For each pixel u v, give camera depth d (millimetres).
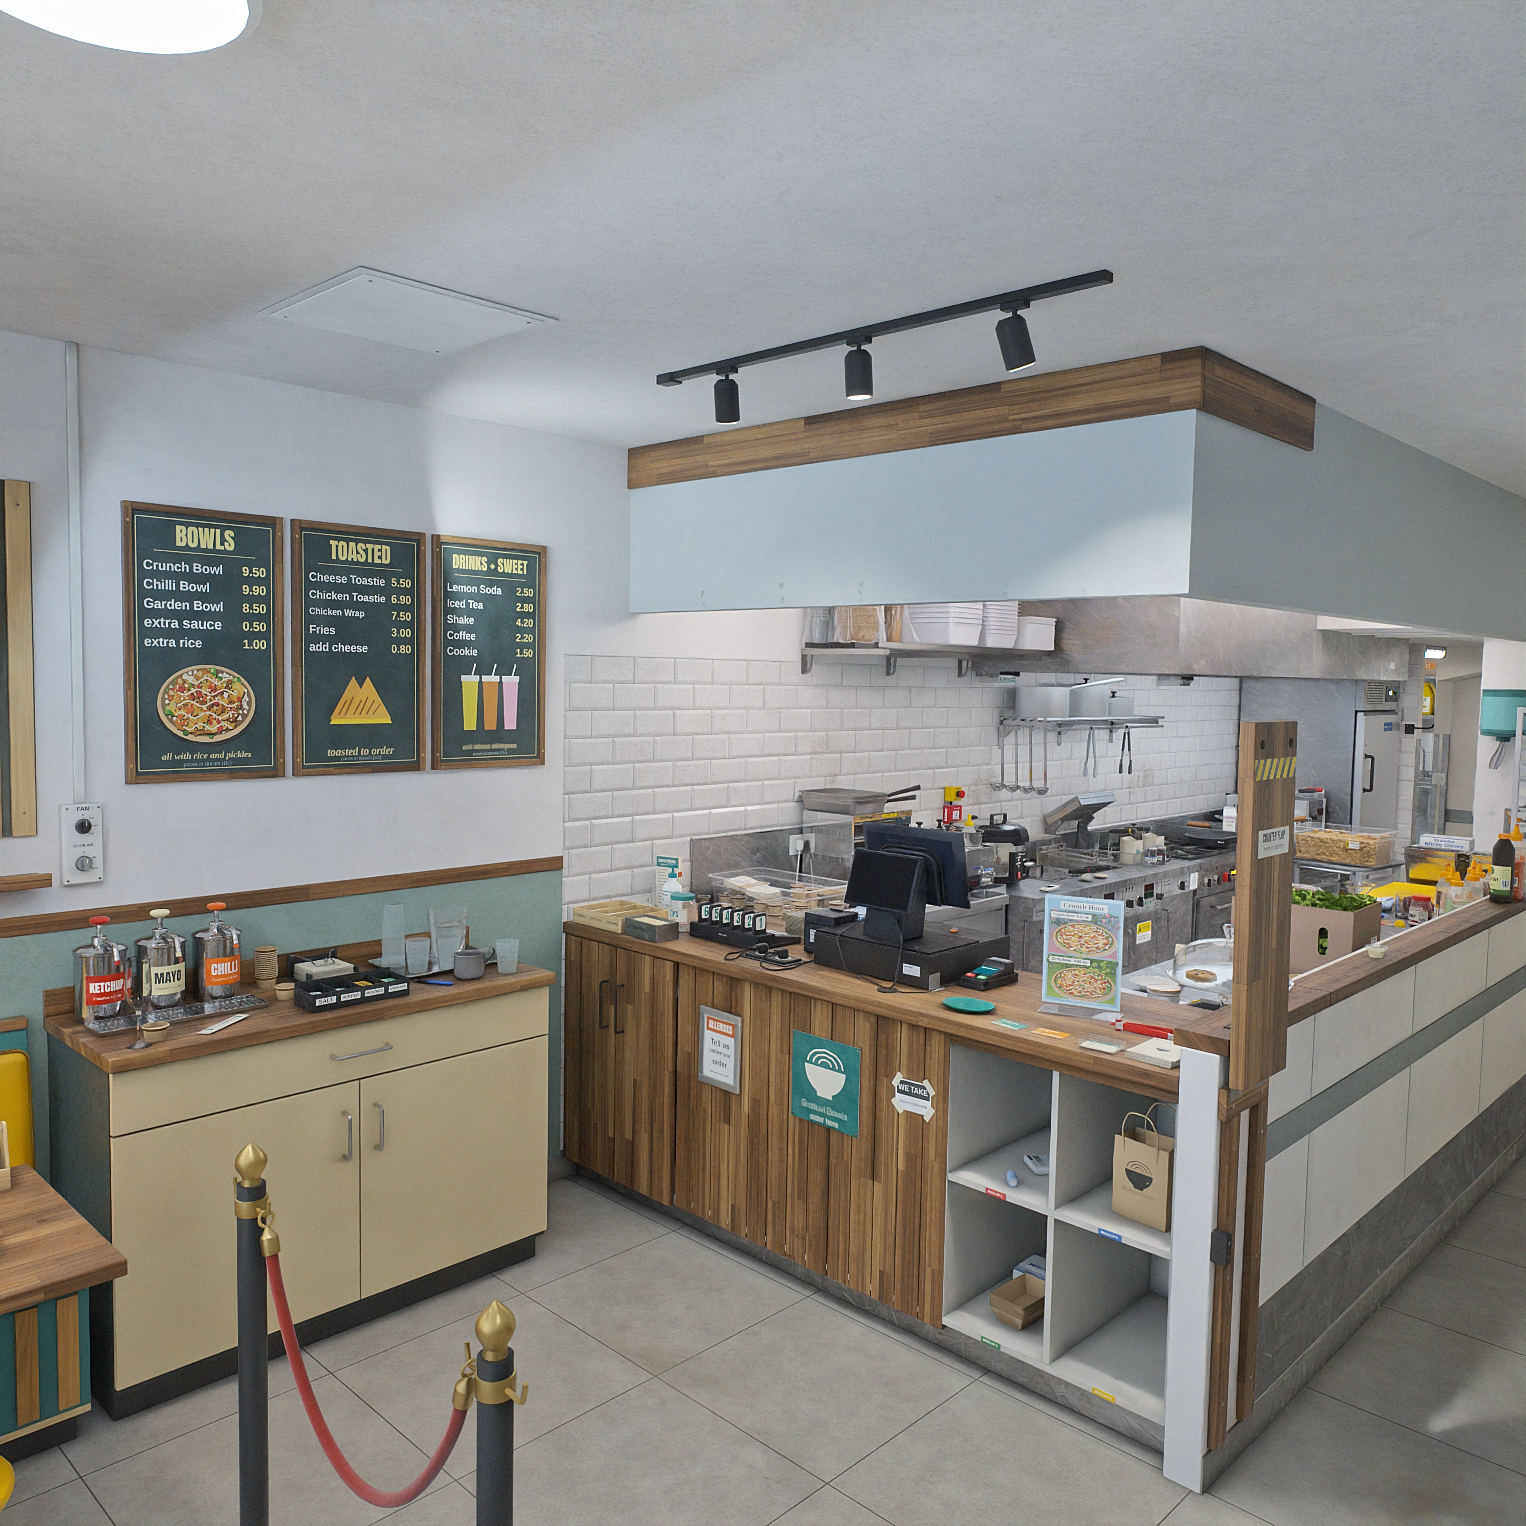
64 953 3247
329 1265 3323
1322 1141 3239
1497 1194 4497
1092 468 3221
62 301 2810
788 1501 2751
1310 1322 3251
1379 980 3433
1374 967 3449
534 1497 2748
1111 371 3155
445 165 2012
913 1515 2713
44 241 2412
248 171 2052
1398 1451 2972
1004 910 5440
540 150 1947
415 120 1849
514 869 4248
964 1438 2991
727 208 2175
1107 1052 2975
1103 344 3004
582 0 1510
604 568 4459
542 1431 2987
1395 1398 3194
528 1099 3765
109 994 3165
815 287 2606
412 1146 3484
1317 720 8085
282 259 2492
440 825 4036
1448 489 4517
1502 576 5115
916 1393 3176
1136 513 3139
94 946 3168
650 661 4643
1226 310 2713
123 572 3278
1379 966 3462
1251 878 2672
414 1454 2891
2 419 3072
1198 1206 2778
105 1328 2983
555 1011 4419
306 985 3384
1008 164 1967
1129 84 1696
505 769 4205
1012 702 6444
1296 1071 3075
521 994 3723
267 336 3075
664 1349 3360
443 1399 3111
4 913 3140
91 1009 3148
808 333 2957
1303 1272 3191
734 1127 3871
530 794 4285
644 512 4474
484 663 4104
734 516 4151
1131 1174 3024
